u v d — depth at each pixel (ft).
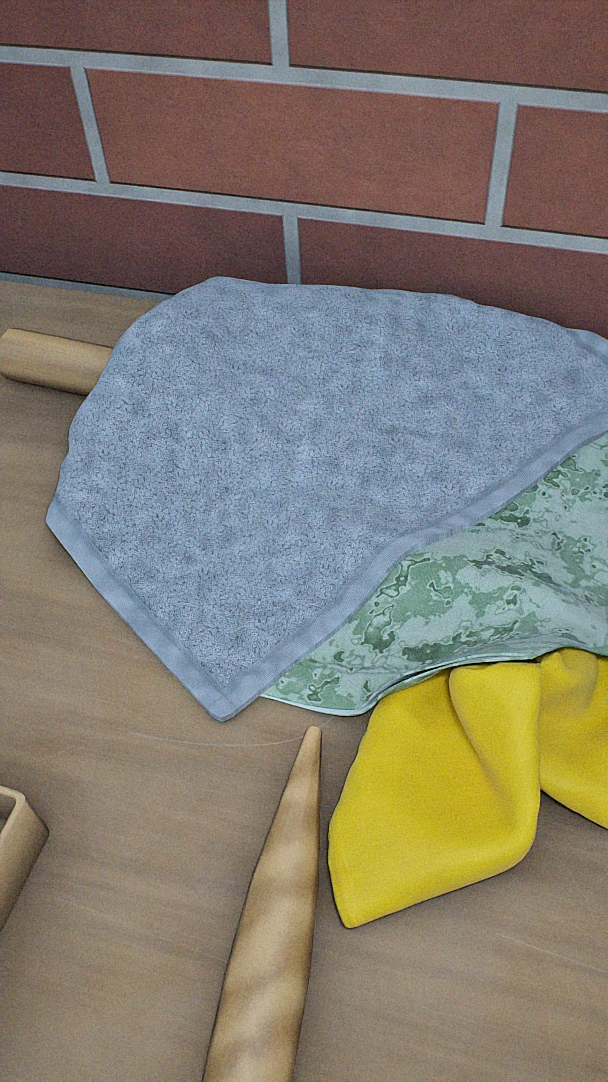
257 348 1.532
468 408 1.546
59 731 1.221
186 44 1.462
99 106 1.591
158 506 1.411
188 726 1.219
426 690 1.195
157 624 1.309
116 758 1.194
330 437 1.480
